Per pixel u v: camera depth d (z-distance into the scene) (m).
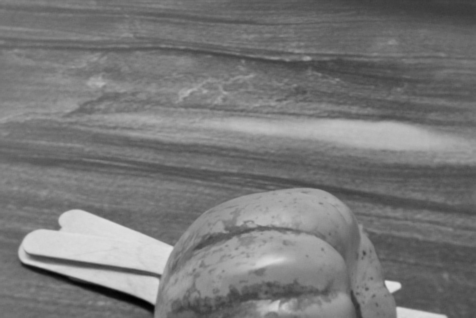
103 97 0.597
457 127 0.581
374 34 0.647
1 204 0.532
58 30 0.646
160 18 0.657
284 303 0.367
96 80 0.609
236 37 0.643
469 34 0.647
